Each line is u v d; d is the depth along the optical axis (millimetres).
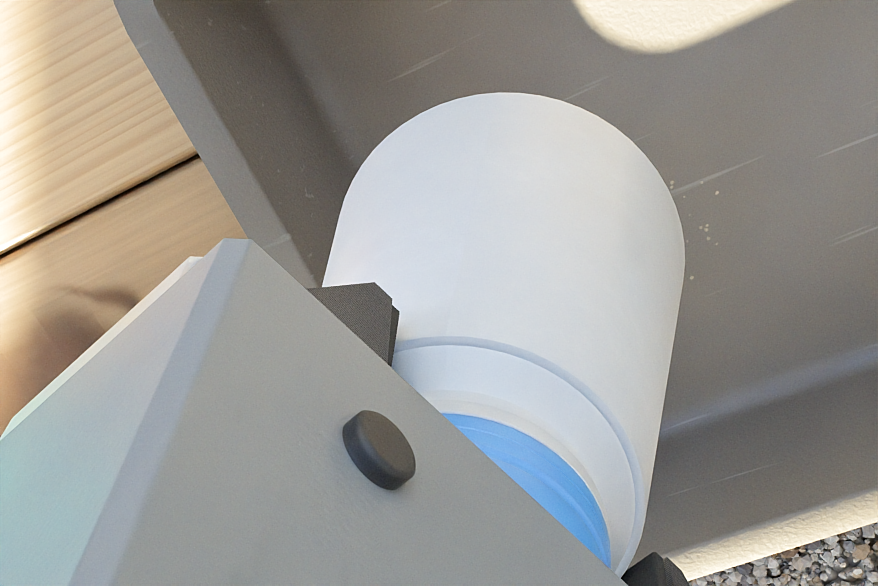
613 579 120
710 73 355
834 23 346
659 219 227
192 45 323
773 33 349
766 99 356
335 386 103
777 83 354
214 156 328
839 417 369
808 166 362
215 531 80
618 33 354
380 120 373
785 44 350
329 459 96
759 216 370
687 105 360
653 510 374
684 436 394
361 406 105
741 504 359
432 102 369
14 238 408
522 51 359
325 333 108
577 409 170
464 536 104
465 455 113
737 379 391
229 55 337
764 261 375
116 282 409
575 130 228
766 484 361
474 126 226
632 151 235
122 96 384
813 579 1448
